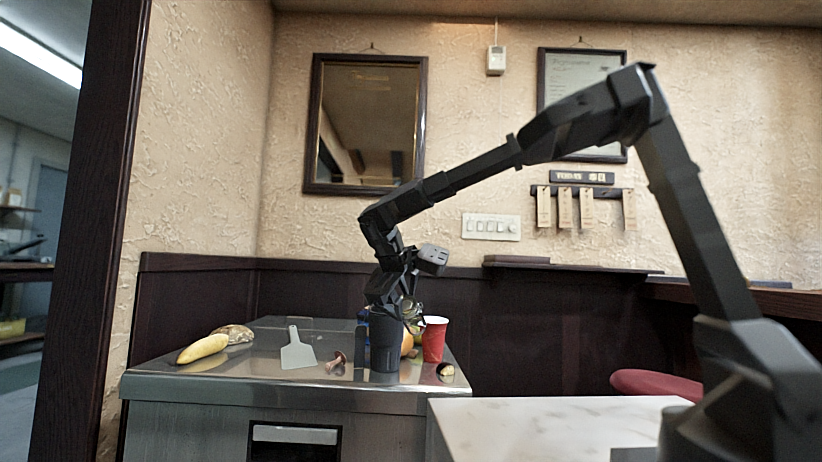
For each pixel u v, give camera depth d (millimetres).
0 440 1367
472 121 1212
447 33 1246
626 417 396
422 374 592
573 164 1192
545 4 1175
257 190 1177
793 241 1160
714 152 1190
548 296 1143
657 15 1202
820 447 181
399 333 600
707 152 1192
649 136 259
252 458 551
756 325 211
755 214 1167
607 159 1169
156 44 679
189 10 775
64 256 591
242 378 540
